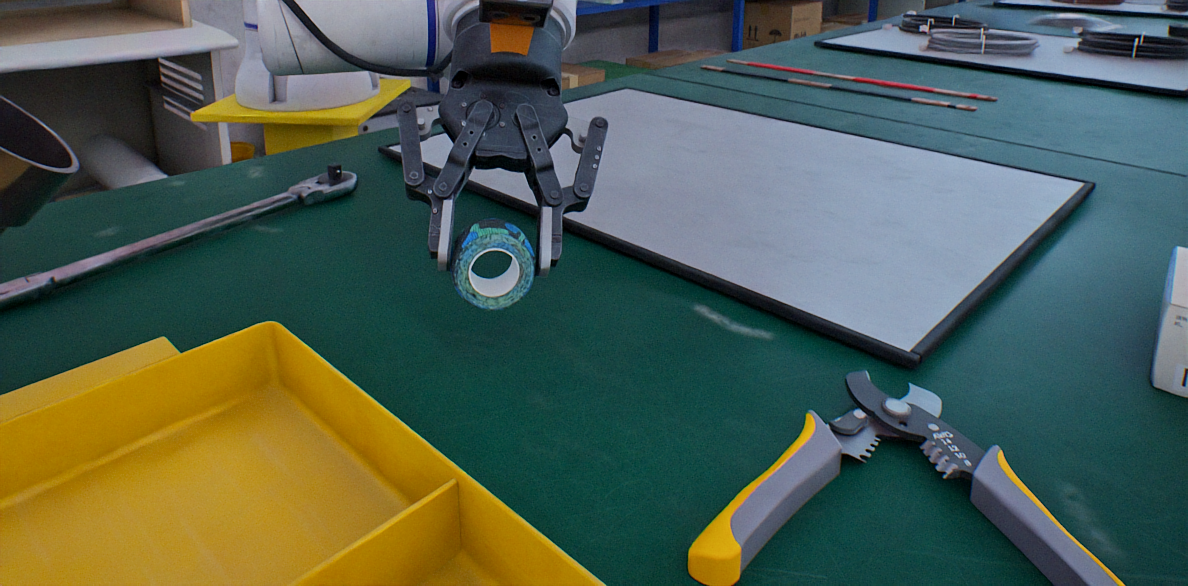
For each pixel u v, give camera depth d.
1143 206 0.715
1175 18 1.906
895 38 1.591
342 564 0.285
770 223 0.659
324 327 0.519
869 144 0.878
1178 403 0.432
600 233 0.637
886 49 1.468
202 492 0.366
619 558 0.332
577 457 0.393
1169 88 1.125
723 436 0.408
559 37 0.522
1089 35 1.448
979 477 0.355
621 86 1.223
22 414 0.361
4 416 0.360
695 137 0.911
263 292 0.568
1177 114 1.029
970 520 0.351
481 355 0.485
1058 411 0.426
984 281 0.550
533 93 0.500
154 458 0.390
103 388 0.383
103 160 2.060
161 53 1.782
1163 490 0.367
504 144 0.478
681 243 0.622
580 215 0.681
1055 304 0.540
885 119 1.022
